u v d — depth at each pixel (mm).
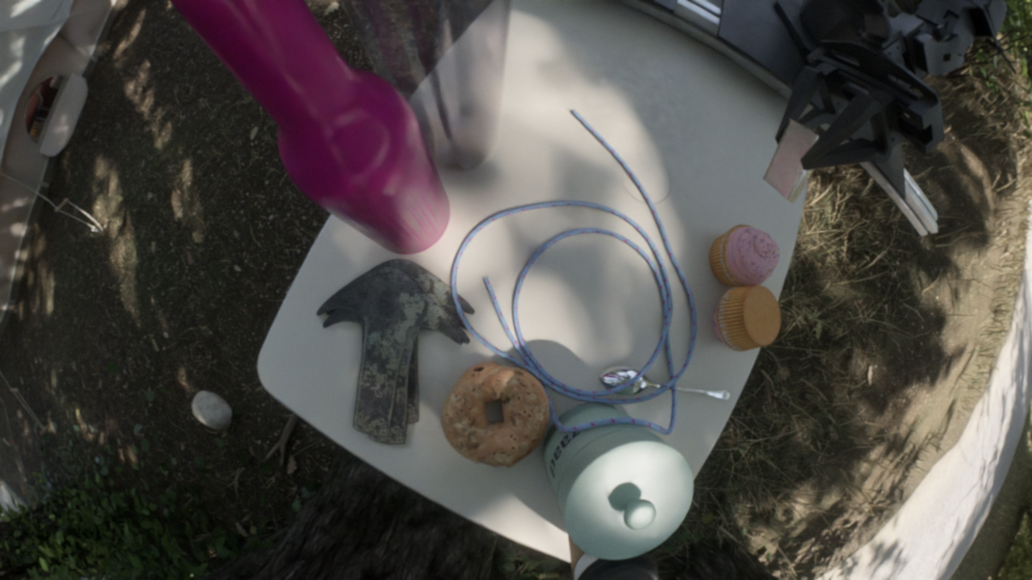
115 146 1065
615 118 328
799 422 819
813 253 834
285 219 1019
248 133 1050
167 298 1000
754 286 262
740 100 332
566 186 322
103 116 1088
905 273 689
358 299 305
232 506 933
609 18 341
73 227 1031
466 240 313
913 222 315
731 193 322
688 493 191
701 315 311
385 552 520
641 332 310
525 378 285
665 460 194
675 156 325
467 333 311
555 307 313
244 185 1033
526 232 318
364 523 611
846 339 784
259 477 943
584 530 190
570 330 311
